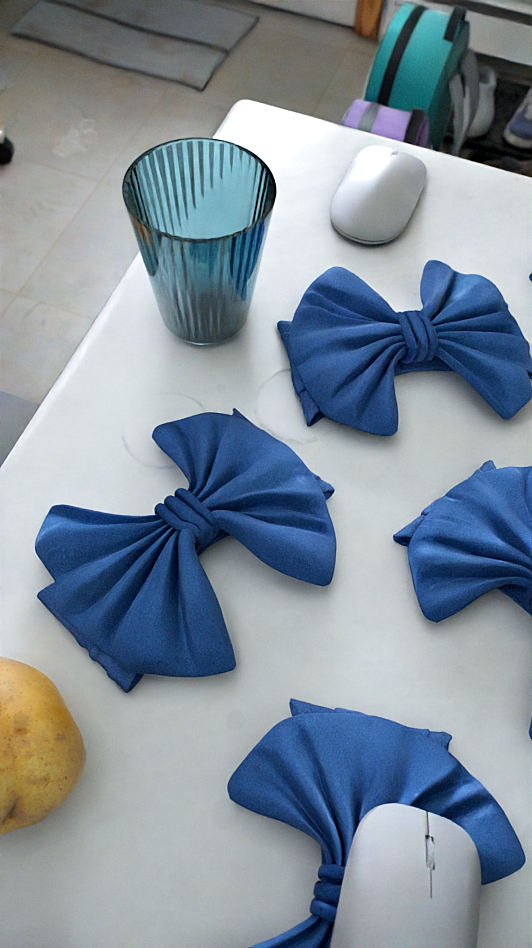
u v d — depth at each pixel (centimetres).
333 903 31.5
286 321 50.4
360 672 39.6
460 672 39.9
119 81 203.4
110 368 48.8
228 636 38.5
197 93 202.5
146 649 37.1
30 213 175.9
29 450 45.4
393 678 39.5
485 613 41.6
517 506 42.6
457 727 38.4
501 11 202.7
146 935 33.1
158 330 50.6
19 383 151.1
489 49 206.0
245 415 47.5
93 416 46.9
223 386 48.6
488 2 198.9
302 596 41.6
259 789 34.5
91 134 191.5
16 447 45.7
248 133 61.7
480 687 39.5
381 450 46.7
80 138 190.5
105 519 41.2
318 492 43.0
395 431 46.0
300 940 31.7
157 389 48.2
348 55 215.2
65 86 201.0
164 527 40.1
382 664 39.9
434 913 29.0
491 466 45.5
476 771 37.4
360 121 132.3
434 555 40.8
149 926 33.3
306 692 38.9
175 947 33.0
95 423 46.6
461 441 47.4
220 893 34.1
